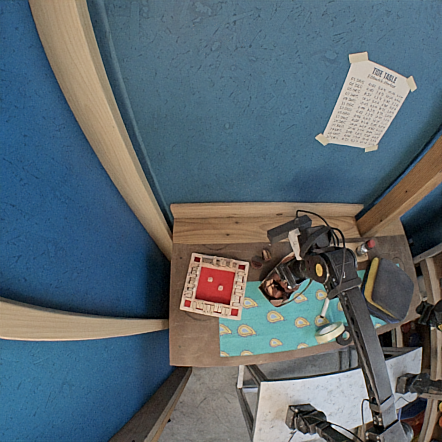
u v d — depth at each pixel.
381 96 0.339
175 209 0.810
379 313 0.615
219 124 0.476
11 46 0.091
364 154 0.544
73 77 0.231
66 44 0.170
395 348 0.752
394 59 0.236
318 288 0.743
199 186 0.714
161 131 0.484
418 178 0.474
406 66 0.237
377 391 0.180
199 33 0.262
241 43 0.284
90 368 0.317
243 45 0.288
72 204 0.341
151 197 0.629
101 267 0.452
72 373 0.254
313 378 0.588
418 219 1.017
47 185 0.262
